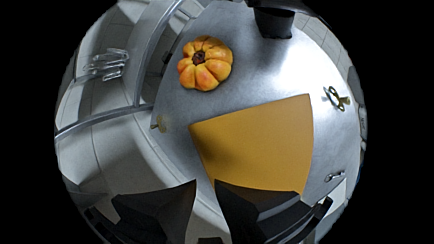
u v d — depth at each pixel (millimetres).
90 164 103
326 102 66
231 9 80
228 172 181
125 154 223
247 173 160
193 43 114
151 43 151
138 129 317
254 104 134
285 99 101
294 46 68
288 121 105
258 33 88
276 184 135
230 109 155
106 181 124
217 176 199
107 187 115
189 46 119
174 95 207
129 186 169
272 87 113
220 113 166
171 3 77
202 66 121
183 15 368
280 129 114
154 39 146
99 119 149
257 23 69
